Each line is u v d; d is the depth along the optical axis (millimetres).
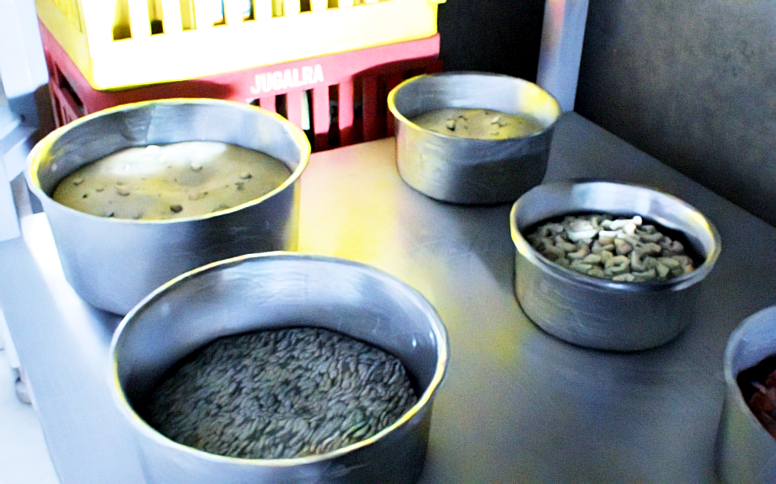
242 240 680
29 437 852
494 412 624
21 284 736
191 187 764
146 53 885
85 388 632
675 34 933
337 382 590
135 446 587
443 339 547
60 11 937
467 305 730
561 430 611
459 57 1302
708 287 763
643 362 676
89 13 838
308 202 865
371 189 891
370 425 553
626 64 1007
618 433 611
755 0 838
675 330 688
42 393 627
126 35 970
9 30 899
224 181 756
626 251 710
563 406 632
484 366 666
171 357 600
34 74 930
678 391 649
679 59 937
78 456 578
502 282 760
